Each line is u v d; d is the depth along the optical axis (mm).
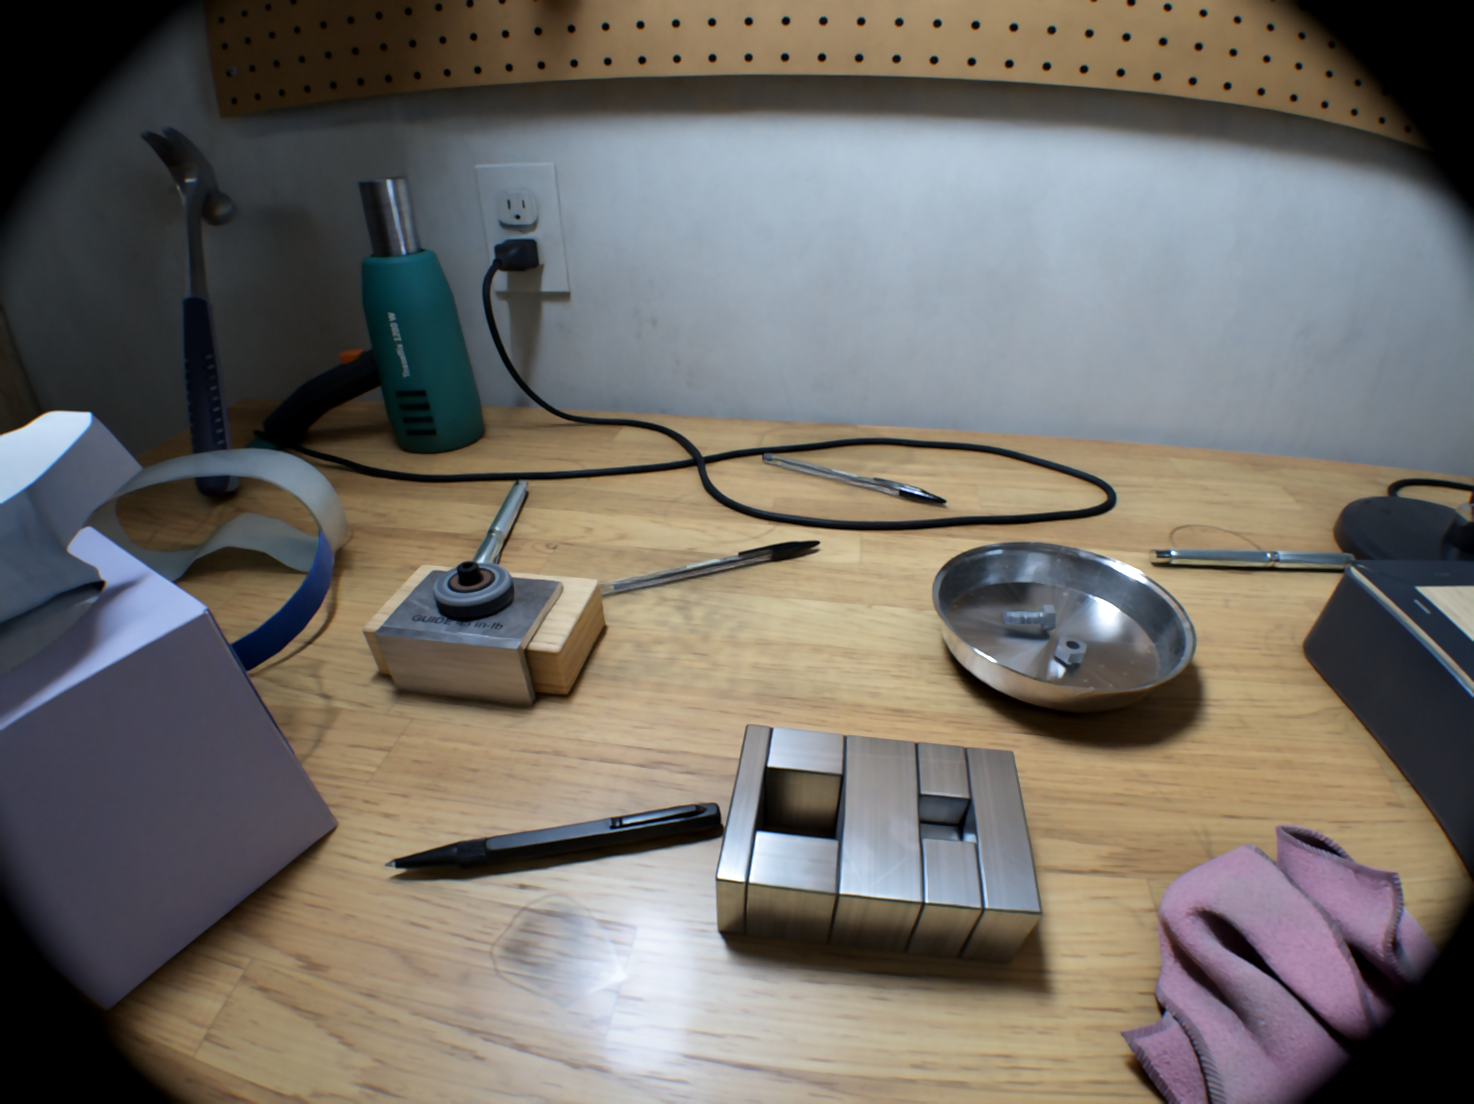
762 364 628
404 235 494
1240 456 581
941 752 261
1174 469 556
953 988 221
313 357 688
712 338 620
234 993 212
